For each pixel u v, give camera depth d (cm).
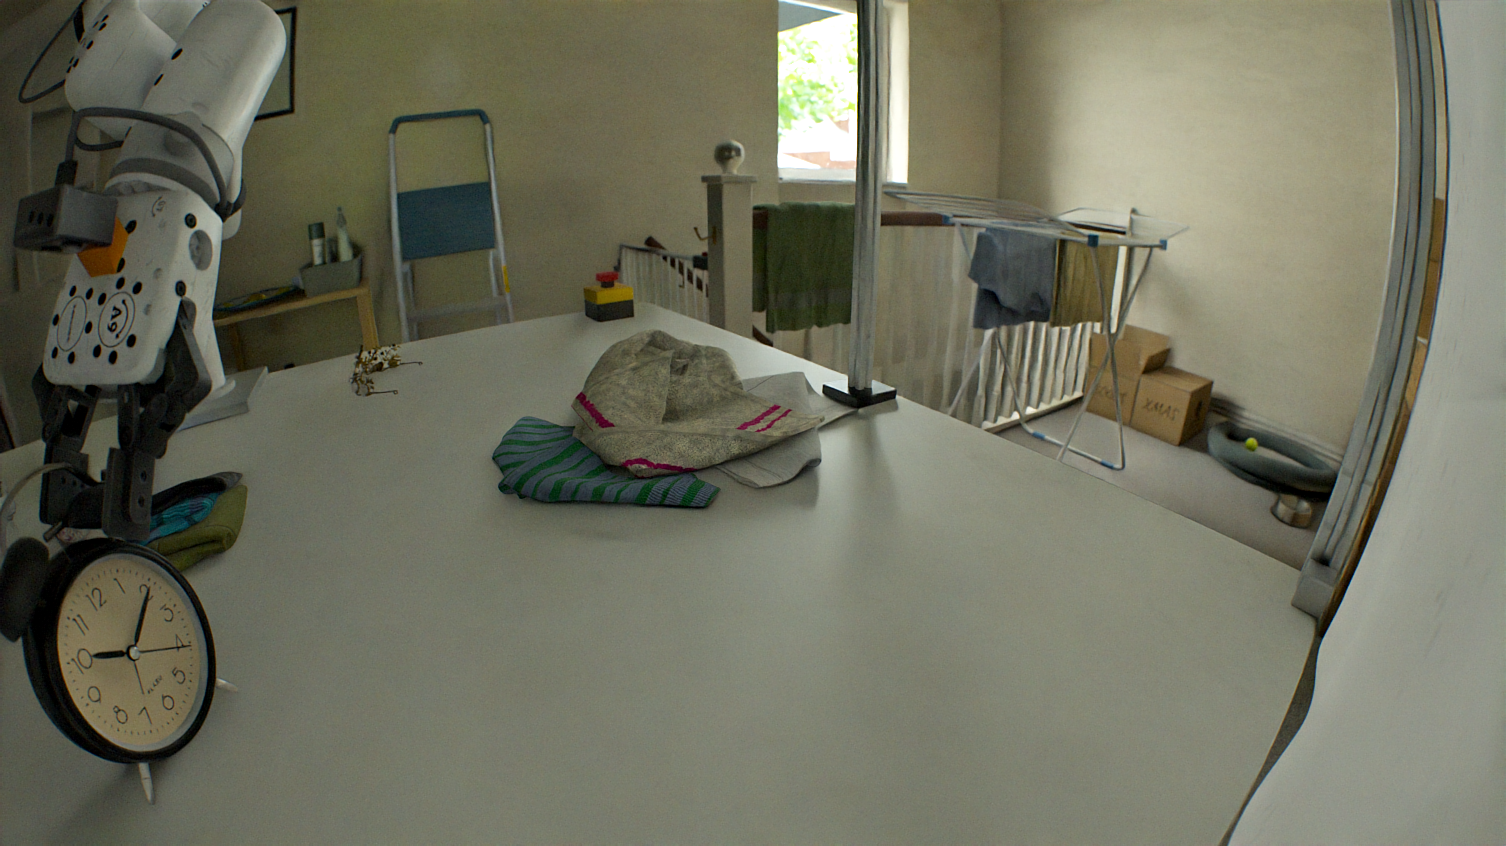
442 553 39.6
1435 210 106.6
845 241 175.1
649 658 31.3
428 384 74.3
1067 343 270.8
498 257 209.6
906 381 216.2
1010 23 289.2
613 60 203.8
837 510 45.8
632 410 55.9
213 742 21.3
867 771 24.3
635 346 62.4
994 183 333.2
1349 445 28.0
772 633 33.3
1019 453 54.7
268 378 80.1
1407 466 20.0
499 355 86.0
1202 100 213.2
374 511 44.5
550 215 214.4
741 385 63.1
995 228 179.5
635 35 203.9
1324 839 9.1
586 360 82.4
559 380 74.6
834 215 170.4
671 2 205.1
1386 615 12.3
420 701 27.0
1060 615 33.4
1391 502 21.4
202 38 19.9
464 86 179.8
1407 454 20.4
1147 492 201.0
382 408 66.4
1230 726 23.1
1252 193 207.4
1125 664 28.8
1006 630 32.6
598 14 193.4
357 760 22.8
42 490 15.9
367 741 24.0
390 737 24.5
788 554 40.5
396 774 22.6
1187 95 219.0
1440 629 8.1
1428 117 17.2
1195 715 24.4
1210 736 22.9
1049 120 291.7
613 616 34.5
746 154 247.1
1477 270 9.5
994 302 194.5
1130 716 25.3
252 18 22.0
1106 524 42.5
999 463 52.8
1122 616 32.6
